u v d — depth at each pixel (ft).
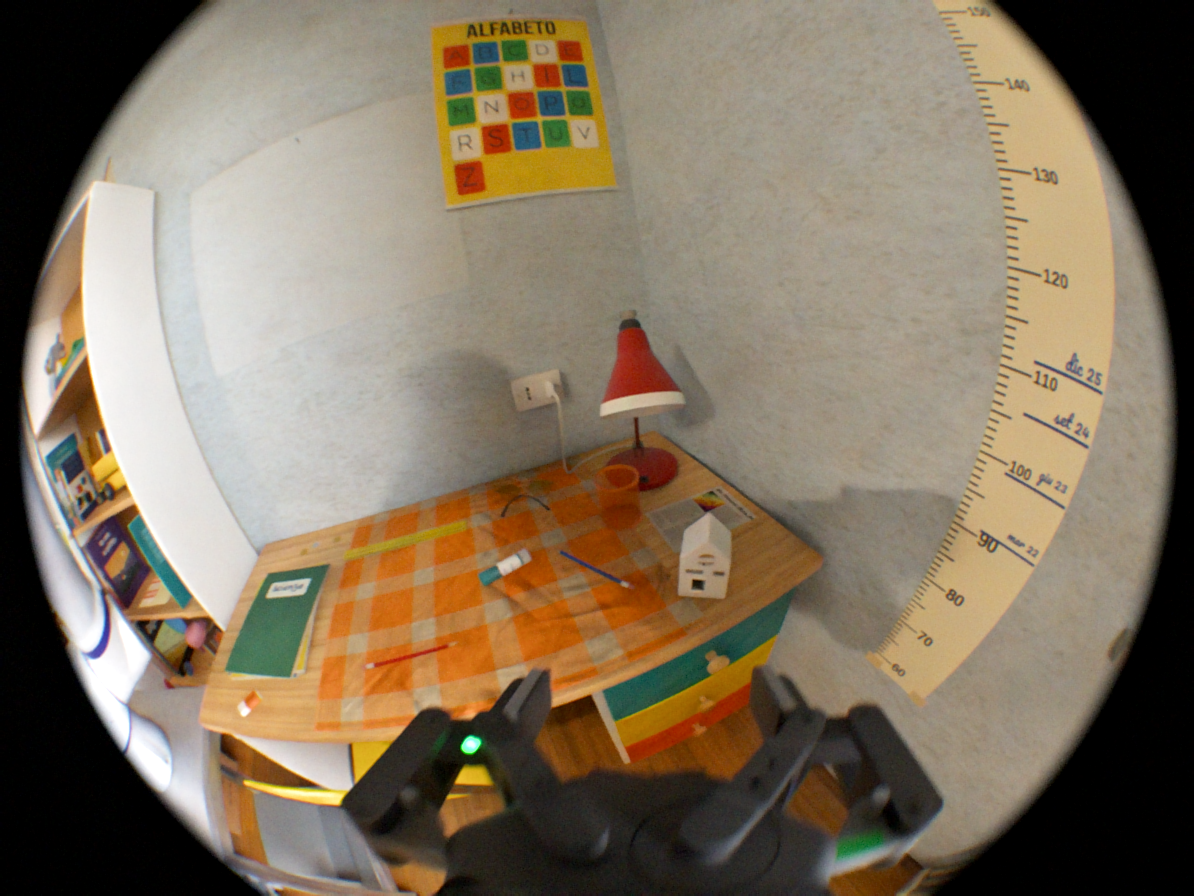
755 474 2.190
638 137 2.144
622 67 1.883
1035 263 0.402
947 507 0.946
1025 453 0.587
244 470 2.028
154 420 1.181
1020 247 0.437
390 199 1.905
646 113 1.932
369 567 1.995
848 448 1.435
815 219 1.219
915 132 0.601
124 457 0.799
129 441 0.871
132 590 1.001
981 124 0.336
